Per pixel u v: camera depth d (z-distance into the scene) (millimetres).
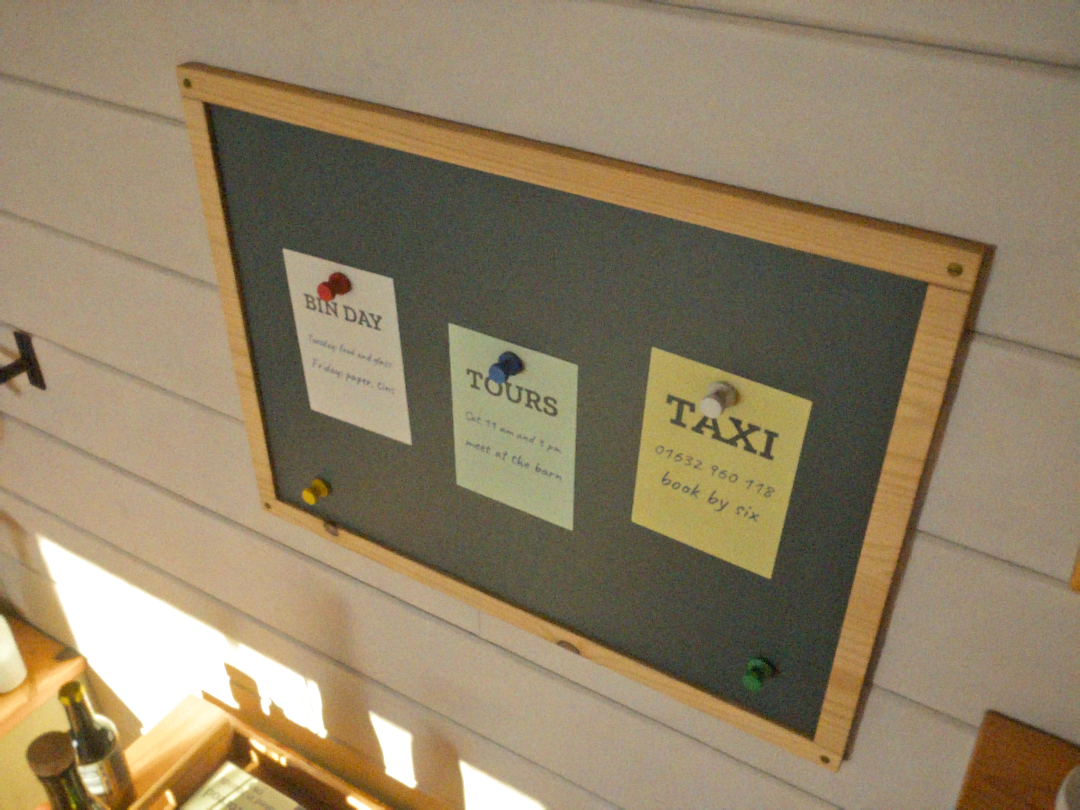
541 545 810
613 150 610
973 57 487
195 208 839
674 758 872
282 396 890
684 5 550
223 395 952
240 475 1006
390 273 746
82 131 865
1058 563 594
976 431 580
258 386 898
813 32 519
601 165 604
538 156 622
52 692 1429
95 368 1047
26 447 1219
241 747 1205
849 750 760
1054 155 488
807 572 684
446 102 656
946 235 533
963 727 695
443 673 995
